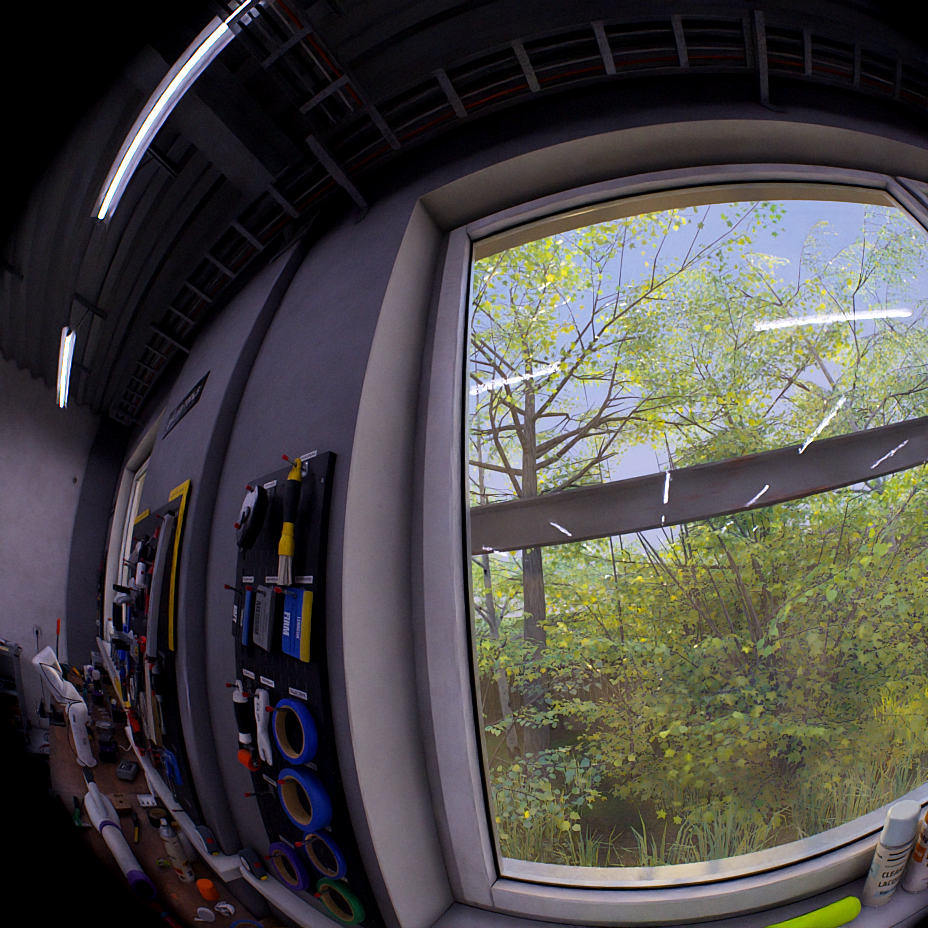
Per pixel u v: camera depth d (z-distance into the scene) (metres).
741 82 0.689
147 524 0.746
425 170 0.931
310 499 0.512
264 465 0.603
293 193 0.833
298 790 0.329
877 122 0.422
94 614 1.438
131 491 1.911
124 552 1.715
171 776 0.331
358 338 0.616
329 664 0.401
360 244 0.823
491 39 0.626
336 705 0.377
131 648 0.547
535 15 0.549
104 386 1.591
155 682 0.424
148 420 1.681
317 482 0.494
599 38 0.478
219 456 0.690
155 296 1.250
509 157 0.748
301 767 0.334
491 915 0.299
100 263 0.741
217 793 0.362
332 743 0.353
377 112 0.646
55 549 1.134
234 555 0.559
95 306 0.920
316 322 0.726
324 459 0.505
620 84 0.860
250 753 0.352
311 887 0.247
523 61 0.560
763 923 0.151
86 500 1.618
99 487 1.814
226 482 0.660
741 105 0.594
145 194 0.607
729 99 0.626
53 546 1.112
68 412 1.412
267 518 0.520
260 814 0.343
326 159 0.730
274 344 0.797
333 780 0.322
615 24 0.557
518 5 0.501
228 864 0.234
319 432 0.559
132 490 1.915
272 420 0.647
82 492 1.571
